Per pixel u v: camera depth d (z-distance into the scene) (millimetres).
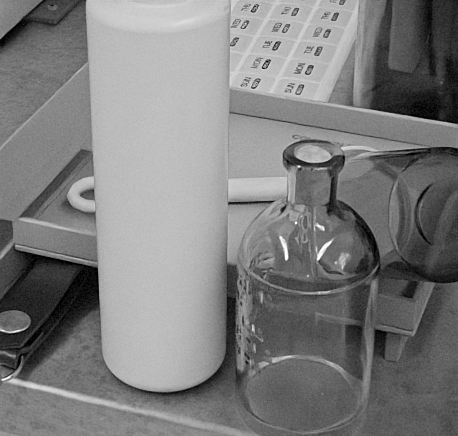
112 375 534
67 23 827
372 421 509
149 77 449
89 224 593
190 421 511
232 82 704
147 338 506
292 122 670
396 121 647
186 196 475
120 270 495
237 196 601
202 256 492
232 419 511
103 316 519
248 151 647
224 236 501
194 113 459
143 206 476
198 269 494
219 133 473
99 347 550
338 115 658
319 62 725
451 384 527
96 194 493
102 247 500
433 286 552
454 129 638
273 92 695
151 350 509
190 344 509
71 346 551
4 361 534
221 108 469
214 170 478
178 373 515
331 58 729
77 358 544
